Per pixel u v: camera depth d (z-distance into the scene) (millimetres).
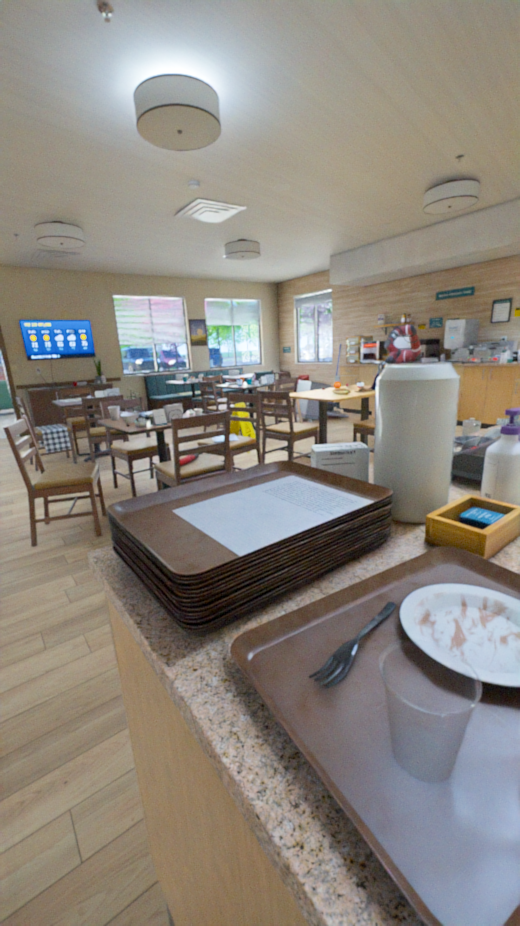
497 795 308
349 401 7436
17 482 4330
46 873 1022
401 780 321
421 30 2042
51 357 6960
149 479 4181
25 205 3999
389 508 661
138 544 555
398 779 322
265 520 630
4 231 4753
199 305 8436
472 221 4996
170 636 500
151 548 561
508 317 5656
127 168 3322
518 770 325
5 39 1961
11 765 1295
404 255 5802
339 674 426
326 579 603
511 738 350
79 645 1812
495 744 346
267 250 6286
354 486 740
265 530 595
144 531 617
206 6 1829
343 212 4701
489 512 722
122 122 2676
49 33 1936
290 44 2078
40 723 1437
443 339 6489
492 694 394
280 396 3839
